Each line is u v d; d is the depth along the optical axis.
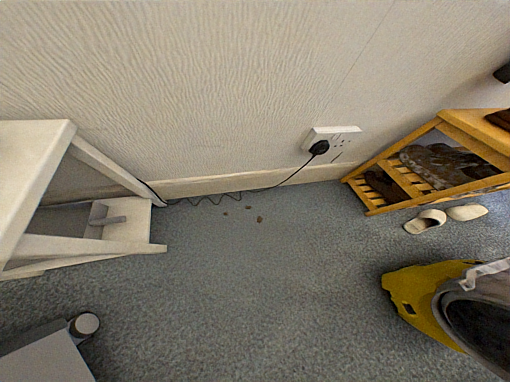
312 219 0.660
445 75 0.327
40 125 0.231
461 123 0.378
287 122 0.370
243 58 0.228
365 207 0.725
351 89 0.315
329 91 0.310
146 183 0.501
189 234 0.572
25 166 0.189
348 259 0.579
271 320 0.455
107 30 0.177
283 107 0.326
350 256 0.586
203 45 0.205
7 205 0.160
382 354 0.437
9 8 0.151
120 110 0.267
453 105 0.429
